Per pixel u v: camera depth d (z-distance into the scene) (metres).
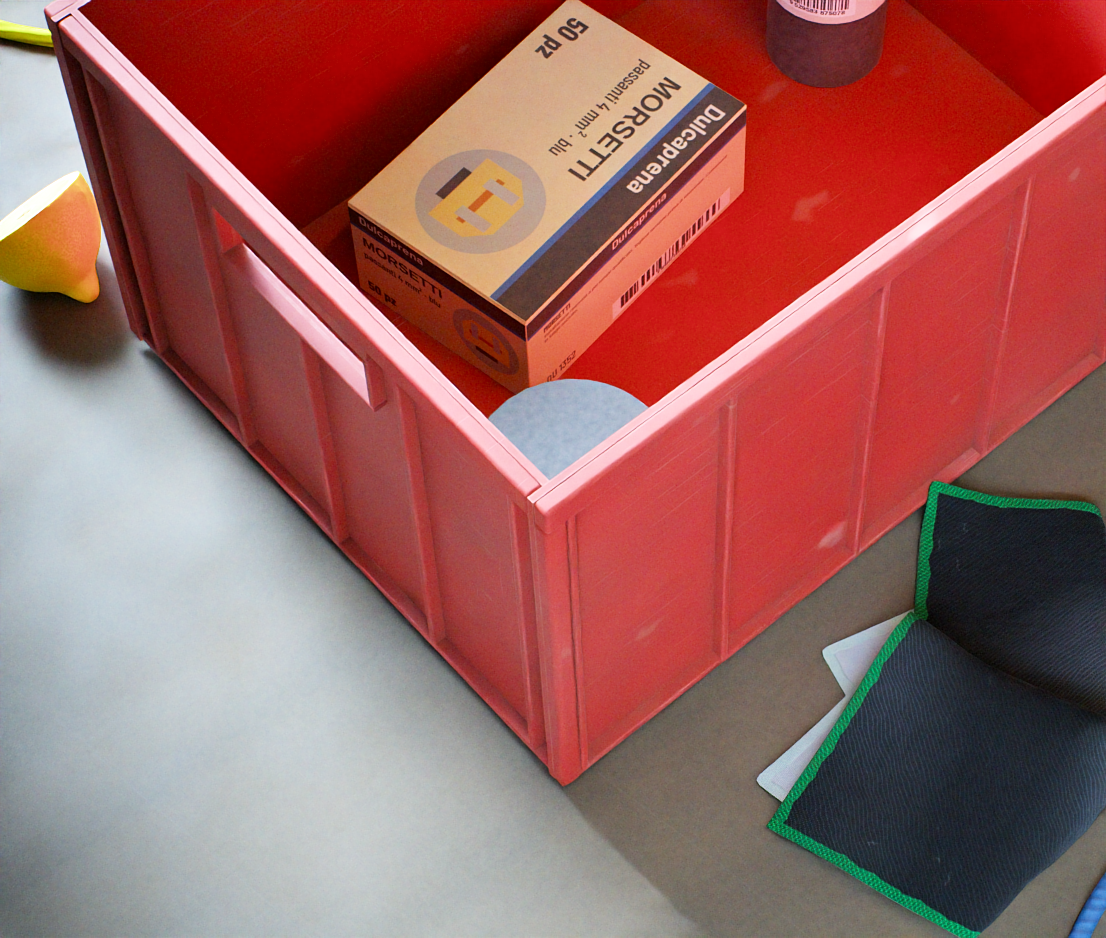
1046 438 1.246
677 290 1.266
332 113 1.232
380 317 0.999
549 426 1.153
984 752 1.140
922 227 1.028
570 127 1.233
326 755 1.153
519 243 1.199
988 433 1.213
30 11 1.350
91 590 1.189
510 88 1.243
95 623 1.181
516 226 1.204
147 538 1.203
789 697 1.175
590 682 1.103
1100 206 1.146
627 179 1.219
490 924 1.118
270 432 1.194
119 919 1.113
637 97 1.243
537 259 1.195
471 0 1.249
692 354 1.248
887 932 1.123
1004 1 1.293
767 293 1.267
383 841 1.135
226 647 1.177
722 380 0.991
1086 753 1.132
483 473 1.007
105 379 1.243
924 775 1.140
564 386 1.163
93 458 1.222
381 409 1.055
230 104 1.176
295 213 1.264
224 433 1.231
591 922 1.120
